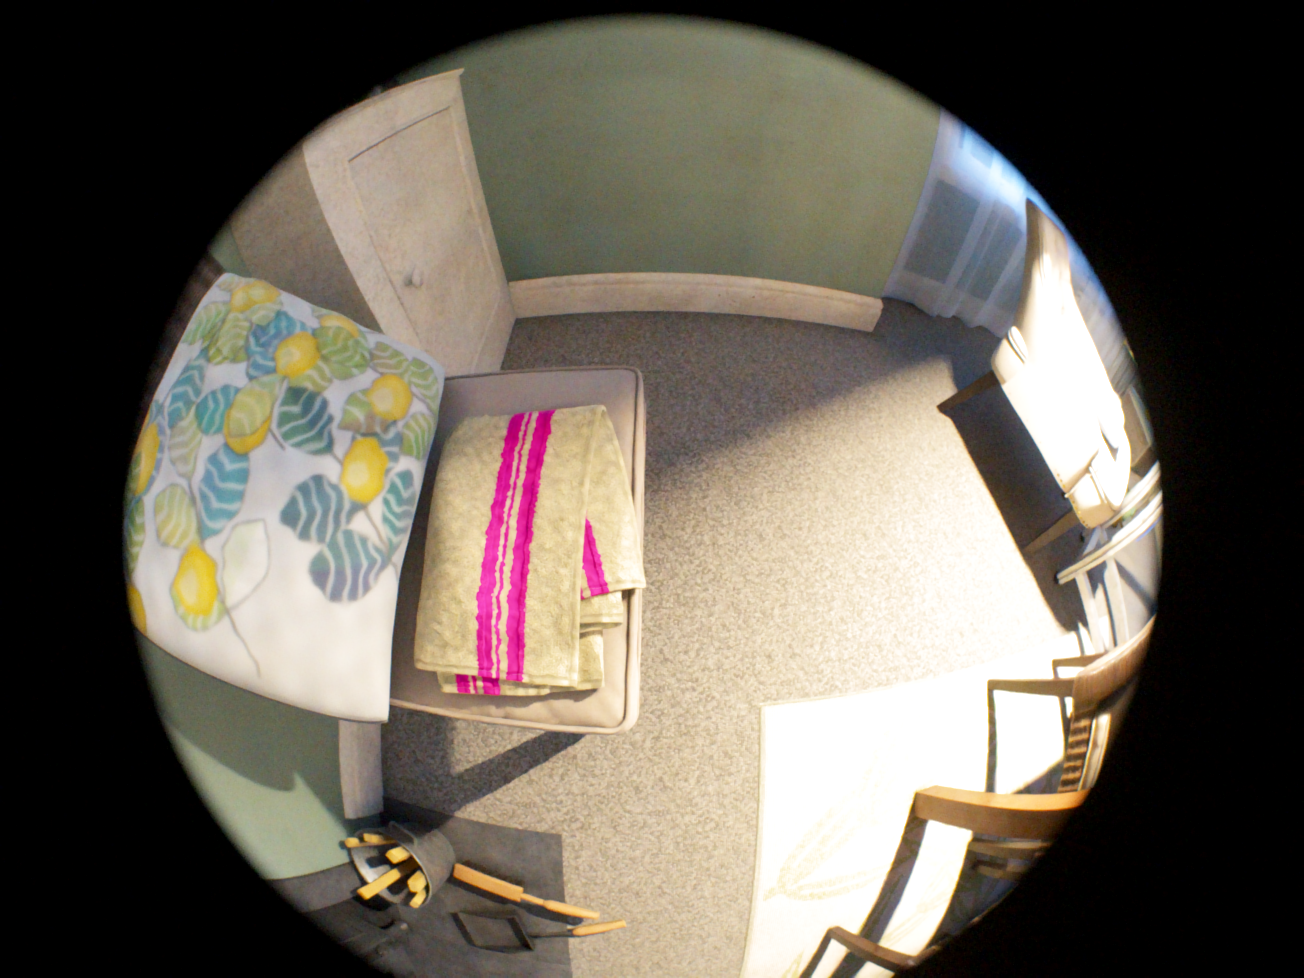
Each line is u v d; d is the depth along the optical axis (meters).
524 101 0.522
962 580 0.871
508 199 0.817
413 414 0.339
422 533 0.411
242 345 0.193
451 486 0.370
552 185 0.793
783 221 0.881
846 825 0.662
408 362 0.351
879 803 0.675
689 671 0.819
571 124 0.615
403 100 0.282
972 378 1.156
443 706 0.348
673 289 1.135
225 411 0.185
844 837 0.650
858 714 0.763
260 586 0.201
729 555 0.912
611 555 0.373
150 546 0.117
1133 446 0.942
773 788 0.713
